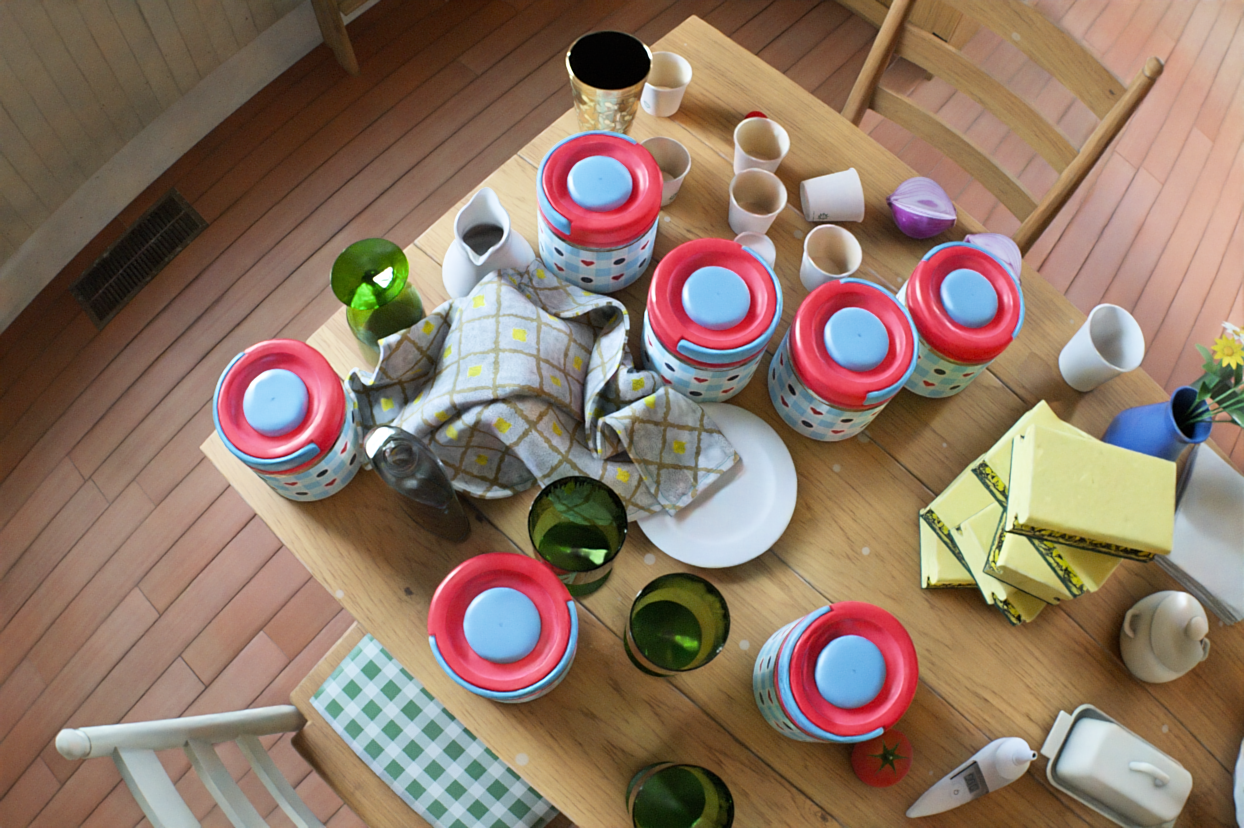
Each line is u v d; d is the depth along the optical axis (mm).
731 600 853
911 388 926
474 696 811
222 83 1844
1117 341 916
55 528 1578
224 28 1739
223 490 1629
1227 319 1881
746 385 928
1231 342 691
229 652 1526
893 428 919
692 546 854
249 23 1792
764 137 997
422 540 858
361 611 832
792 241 988
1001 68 2090
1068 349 931
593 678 822
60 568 1552
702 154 1022
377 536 857
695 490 869
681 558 849
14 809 1370
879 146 1042
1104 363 861
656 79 1038
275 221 1830
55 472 1617
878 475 901
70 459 1633
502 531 867
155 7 1529
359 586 840
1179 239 1949
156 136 1783
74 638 1507
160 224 1834
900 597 860
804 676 715
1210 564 850
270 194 1853
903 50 1169
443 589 717
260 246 1808
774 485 878
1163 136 2067
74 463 1627
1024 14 997
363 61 1988
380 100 1947
